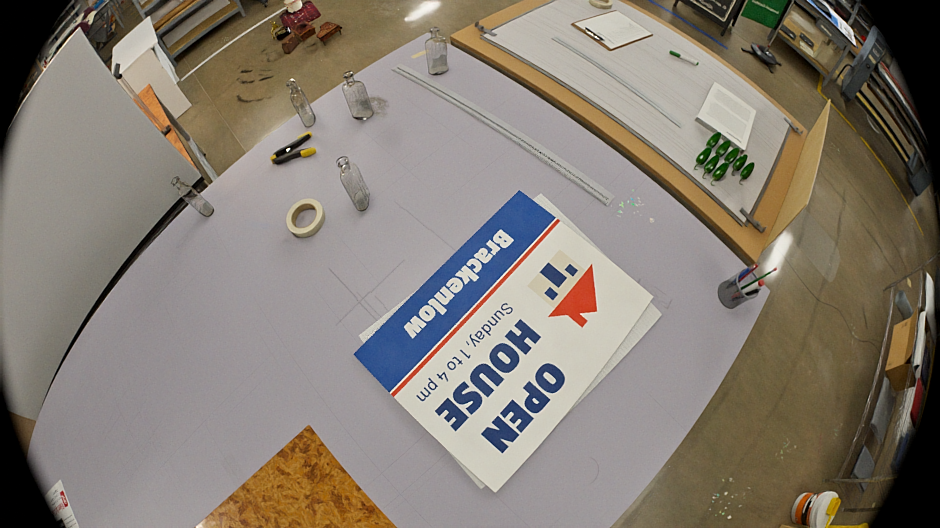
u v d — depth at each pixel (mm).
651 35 1280
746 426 1510
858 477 1094
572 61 1199
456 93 1149
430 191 1007
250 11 3126
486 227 951
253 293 913
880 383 1447
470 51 1271
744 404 1554
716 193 980
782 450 1428
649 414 772
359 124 1114
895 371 1232
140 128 888
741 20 2940
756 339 1677
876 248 1842
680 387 789
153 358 846
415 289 904
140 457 732
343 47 2641
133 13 4192
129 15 4216
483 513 709
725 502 1371
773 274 1812
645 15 1351
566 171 1016
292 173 1054
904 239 1860
